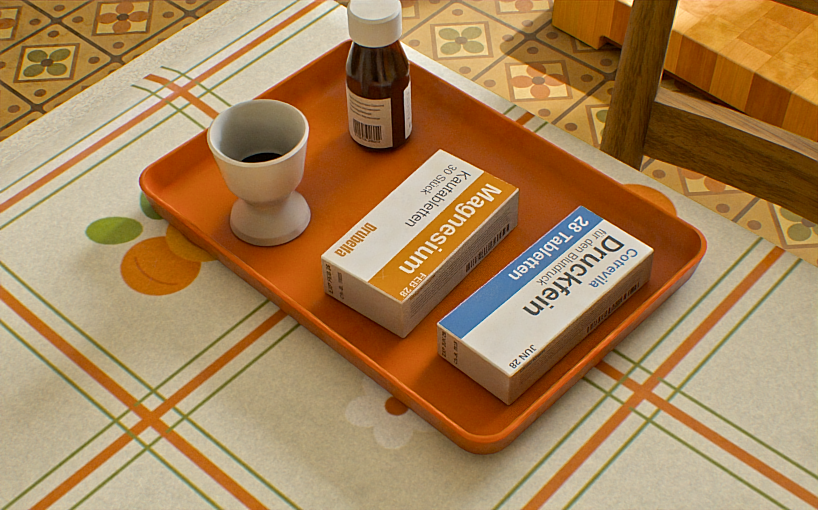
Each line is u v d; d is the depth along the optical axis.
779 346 0.614
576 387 0.602
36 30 2.058
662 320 0.628
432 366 0.609
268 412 0.598
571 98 1.900
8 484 0.575
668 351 0.614
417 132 0.723
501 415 0.588
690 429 0.583
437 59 1.973
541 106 1.890
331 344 0.610
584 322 0.606
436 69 0.765
